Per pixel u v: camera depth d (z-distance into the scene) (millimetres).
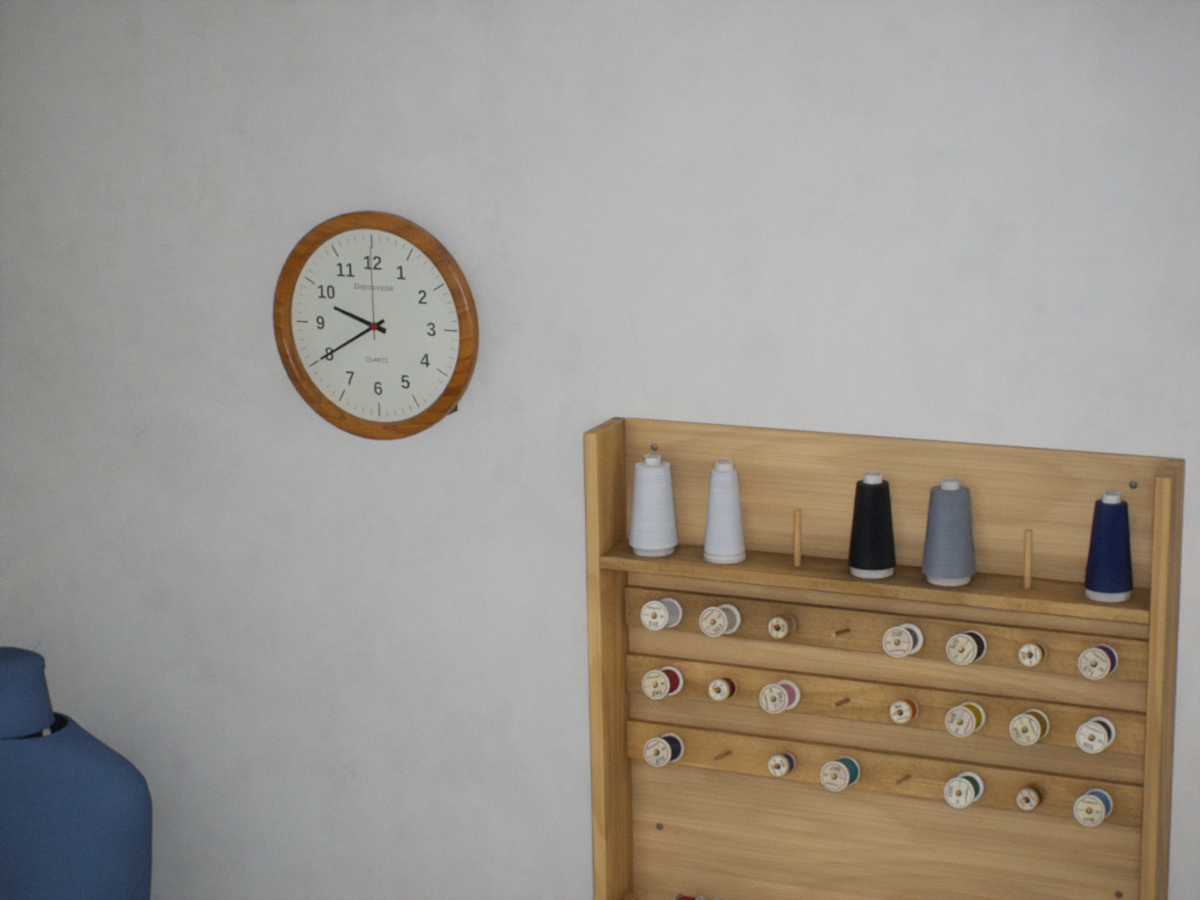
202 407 2720
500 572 2607
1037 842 2412
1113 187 2236
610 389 2501
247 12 2577
